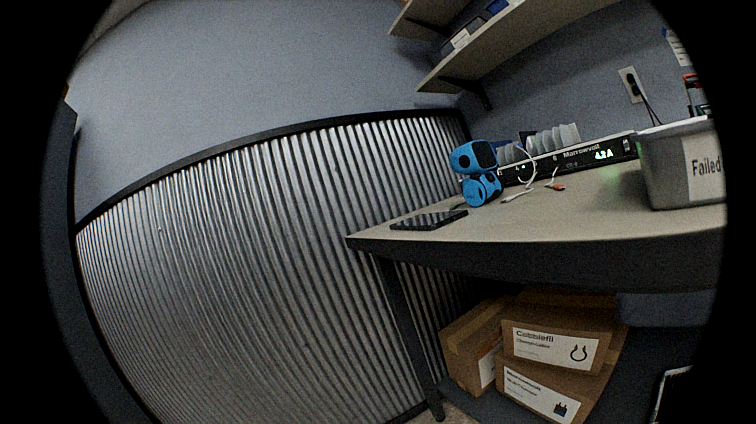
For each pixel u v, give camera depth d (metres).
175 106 0.427
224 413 0.369
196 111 0.468
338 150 0.650
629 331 0.312
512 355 0.433
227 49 0.504
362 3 0.781
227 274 0.477
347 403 0.573
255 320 0.498
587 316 0.285
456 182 0.849
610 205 0.102
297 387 0.512
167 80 0.395
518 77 0.589
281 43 0.600
